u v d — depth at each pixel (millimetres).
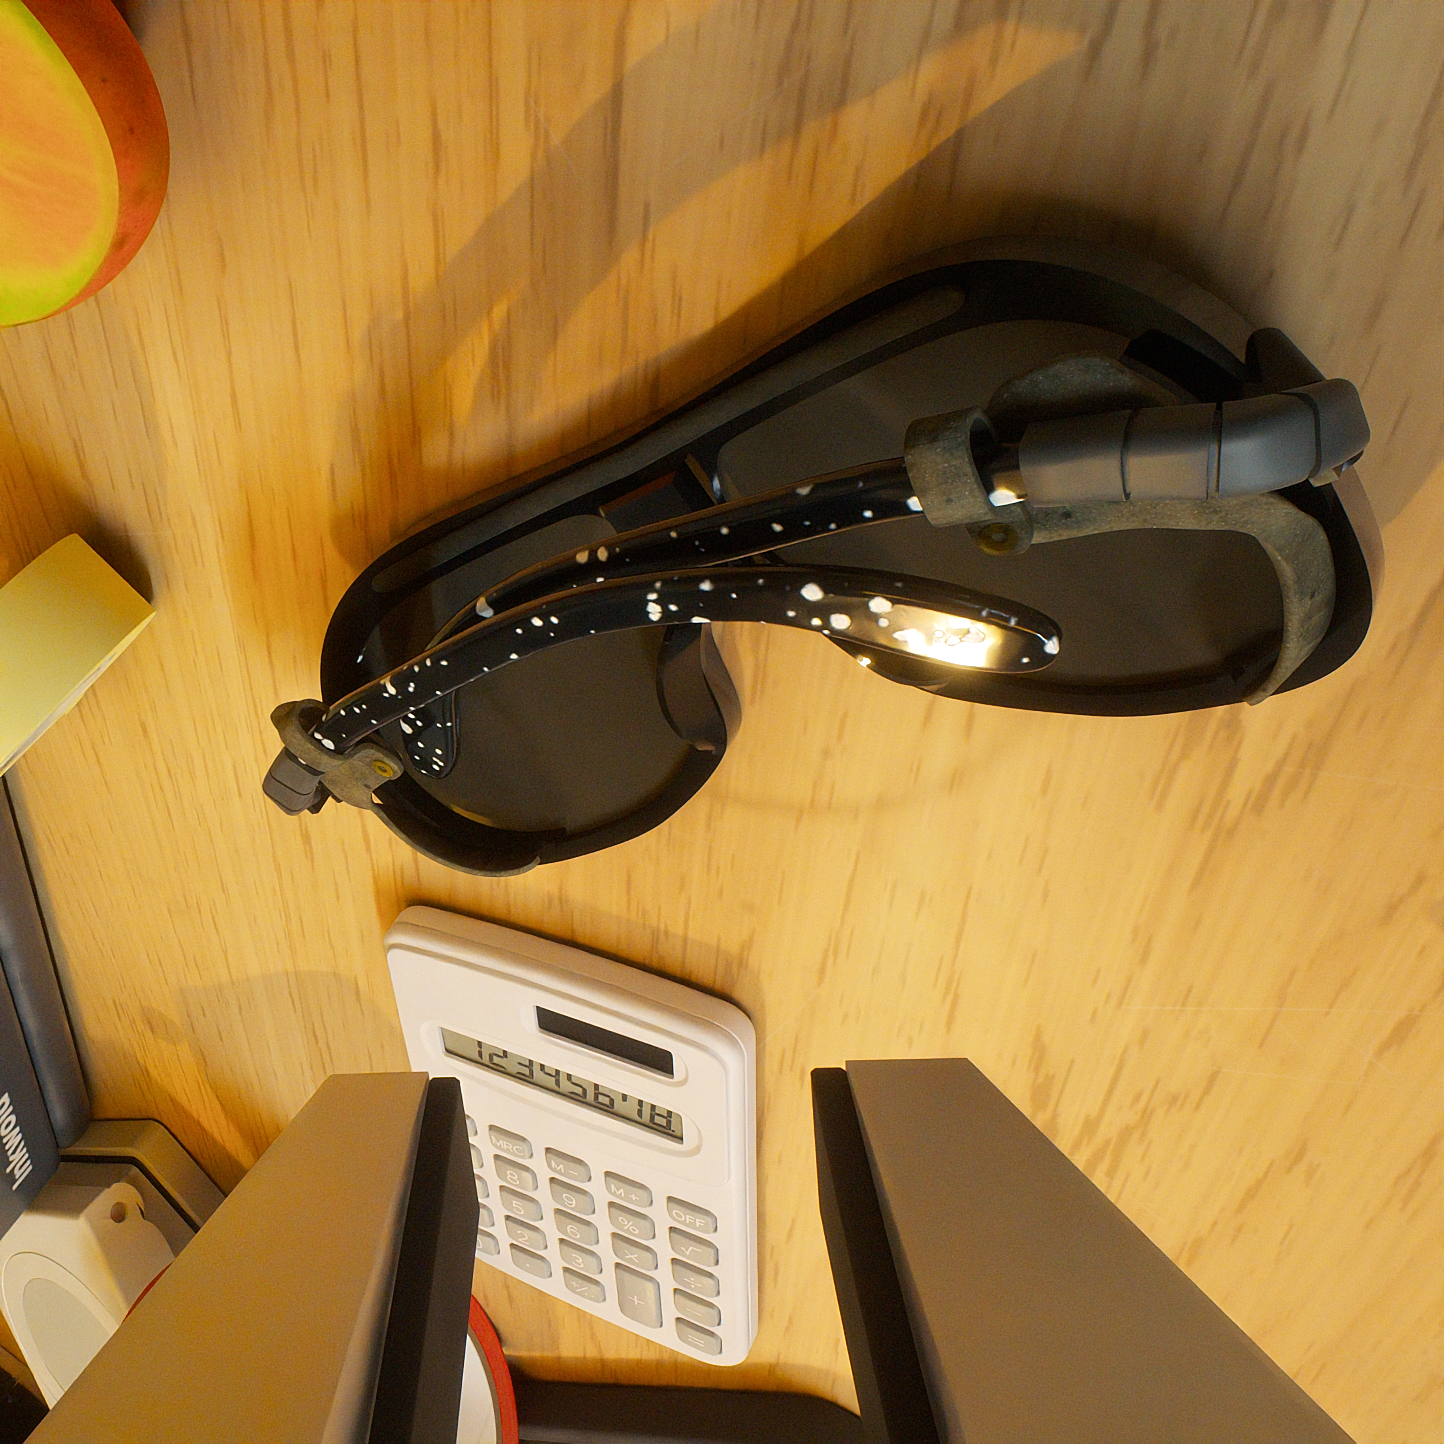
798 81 168
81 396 260
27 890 372
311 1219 88
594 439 210
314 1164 94
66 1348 462
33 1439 72
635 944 274
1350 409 136
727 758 234
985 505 150
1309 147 149
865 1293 81
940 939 235
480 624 190
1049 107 158
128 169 182
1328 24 143
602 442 207
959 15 157
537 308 202
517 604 194
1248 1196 236
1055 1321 71
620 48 176
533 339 205
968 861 223
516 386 211
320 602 261
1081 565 179
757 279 184
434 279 208
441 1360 88
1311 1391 256
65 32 178
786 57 167
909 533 190
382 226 207
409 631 241
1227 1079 224
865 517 159
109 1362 77
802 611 163
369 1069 355
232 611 275
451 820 255
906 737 214
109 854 356
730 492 199
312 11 193
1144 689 184
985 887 224
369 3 188
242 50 202
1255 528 149
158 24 206
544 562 189
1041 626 153
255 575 265
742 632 217
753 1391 353
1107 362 142
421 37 187
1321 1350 249
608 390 204
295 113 203
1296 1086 219
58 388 262
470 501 224
